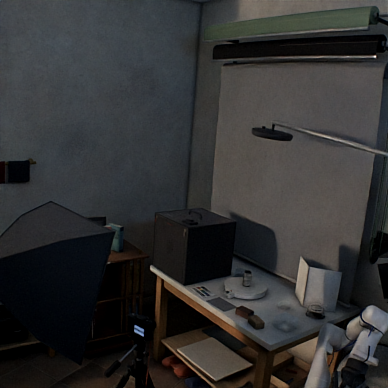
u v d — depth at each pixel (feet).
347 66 7.156
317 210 7.971
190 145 11.959
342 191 7.478
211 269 8.659
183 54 11.154
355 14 6.254
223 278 8.844
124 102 10.502
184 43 11.092
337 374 4.353
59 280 4.665
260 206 9.218
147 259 11.974
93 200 10.616
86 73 9.754
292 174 8.415
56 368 8.887
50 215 5.412
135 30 10.202
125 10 9.919
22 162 9.078
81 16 9.337
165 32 10.691
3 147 9.024
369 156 6.970
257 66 8.960
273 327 6.931
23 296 4.603
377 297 7.519
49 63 9.187
